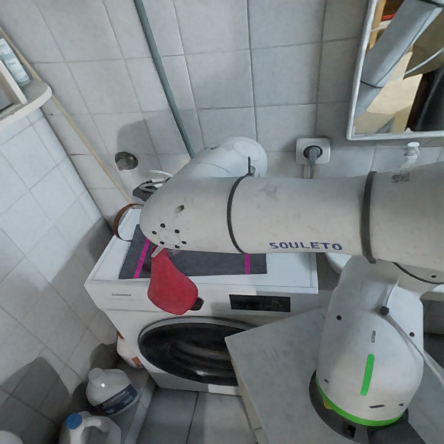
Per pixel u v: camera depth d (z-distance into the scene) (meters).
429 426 0.639
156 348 1.131
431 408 0.657
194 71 0.903
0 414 0.990
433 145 0.950
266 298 0.910
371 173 0.329
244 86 0.910
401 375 0.481
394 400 0.507
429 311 1.500
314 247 0.353
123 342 1.403
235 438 1.385
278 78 0.882
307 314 0.829
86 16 0.858
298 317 0.825
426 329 1.604
